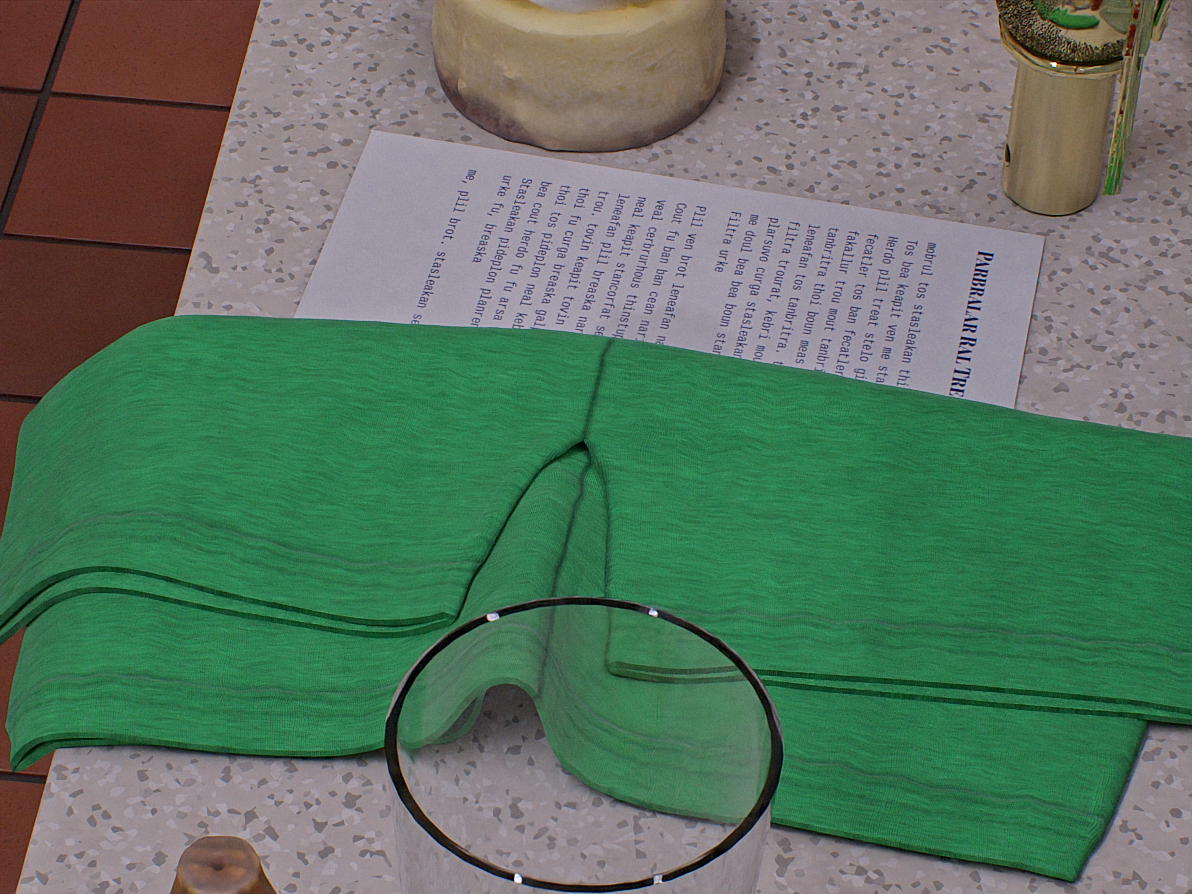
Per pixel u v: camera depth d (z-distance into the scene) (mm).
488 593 785
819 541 818
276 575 805
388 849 756
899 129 945
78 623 797
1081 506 826
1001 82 962
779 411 843
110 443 839
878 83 959
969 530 822
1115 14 866
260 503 818
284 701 782
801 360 875
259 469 824
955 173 932
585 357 851
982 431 839
